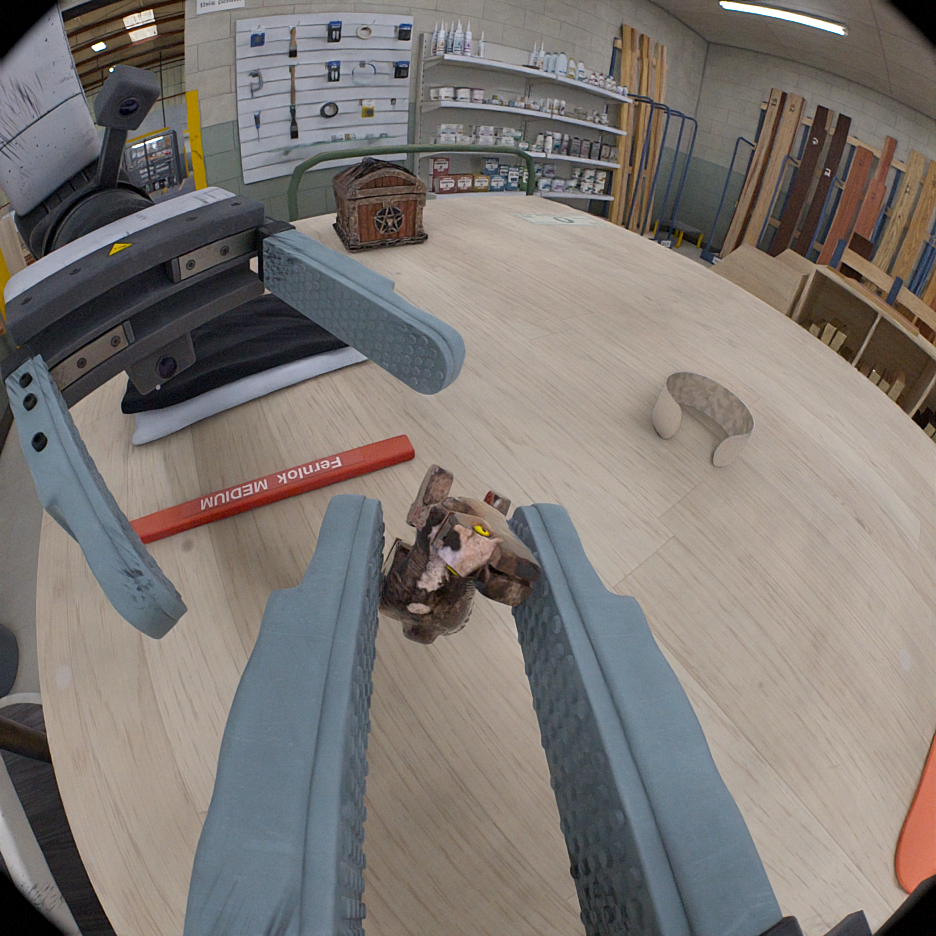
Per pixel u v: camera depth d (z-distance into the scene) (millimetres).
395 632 137
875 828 62
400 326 121
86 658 103
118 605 53
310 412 211
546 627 68
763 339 345
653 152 3336
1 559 866
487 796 100
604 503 184
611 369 262
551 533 81
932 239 1567
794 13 985
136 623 56
